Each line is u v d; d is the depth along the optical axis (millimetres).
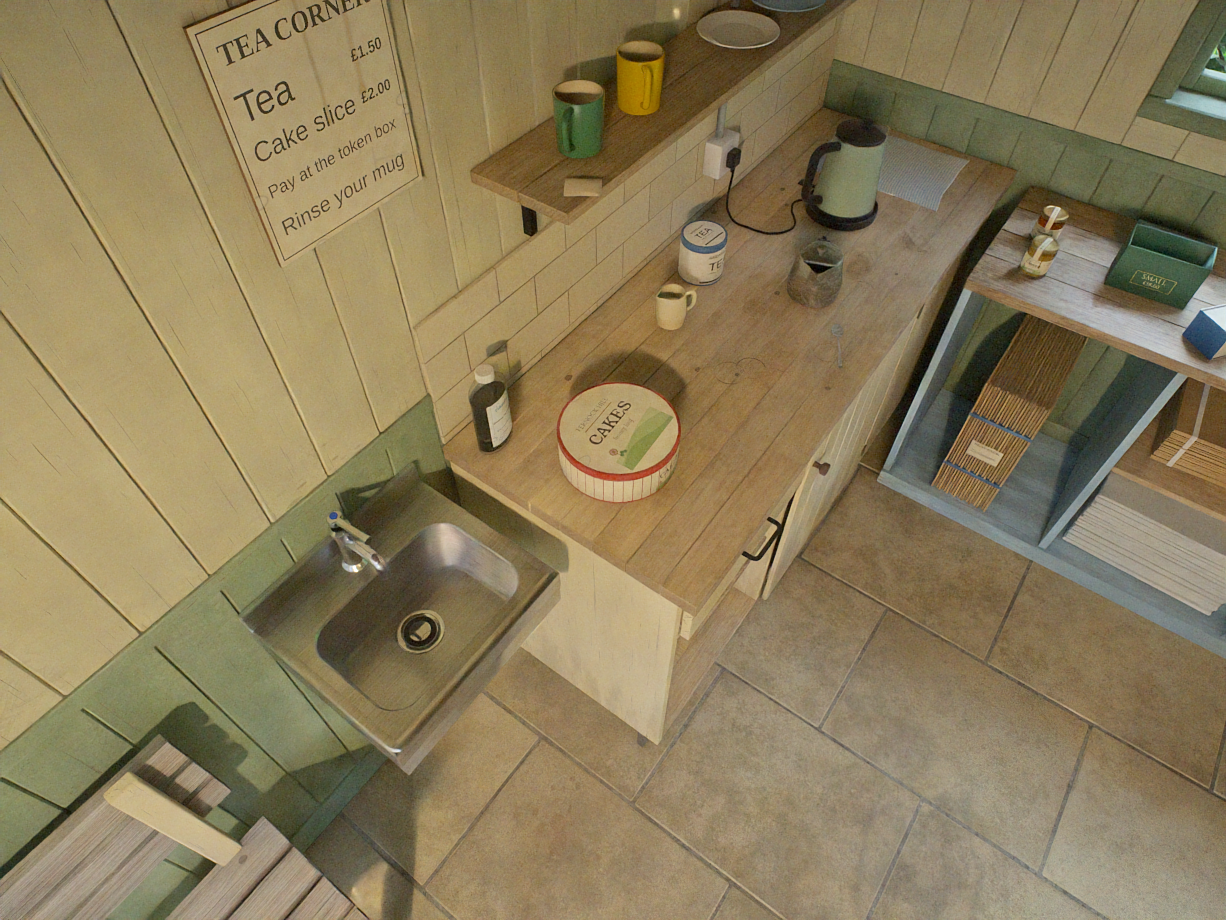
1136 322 1802
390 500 1466
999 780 1985
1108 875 1849
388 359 1300
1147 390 2015
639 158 1262
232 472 1135
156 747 1189
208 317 982
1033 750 2032
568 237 1552
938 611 2281
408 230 1196
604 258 1709
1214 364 1717
